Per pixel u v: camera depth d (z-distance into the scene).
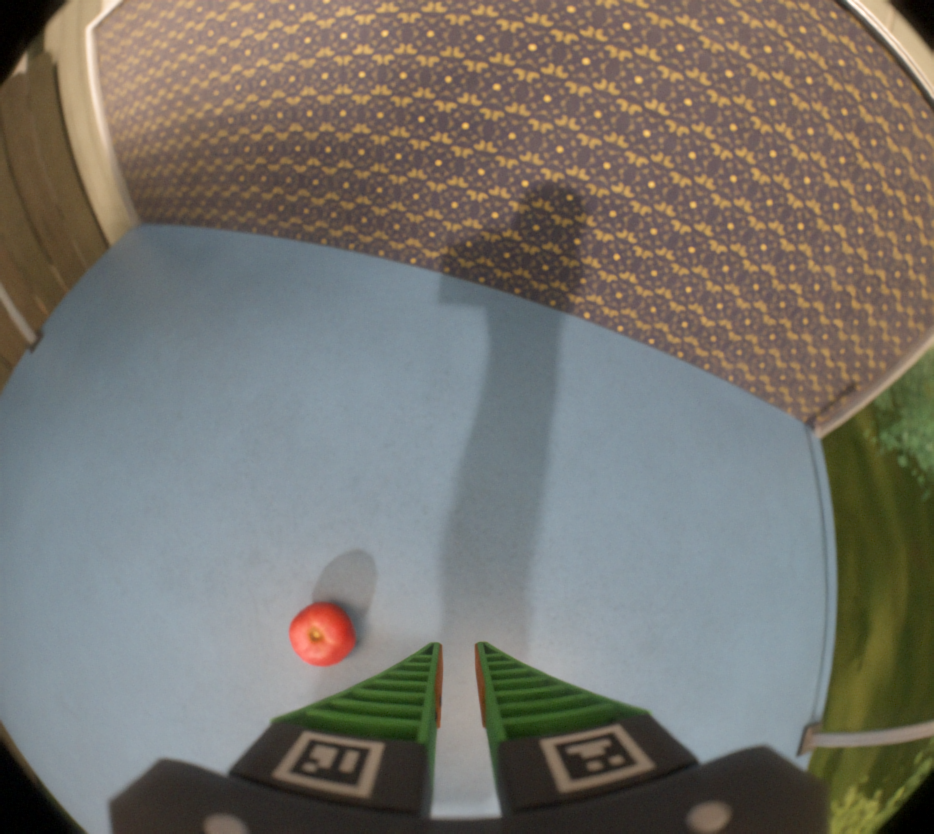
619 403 0.501
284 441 0.395
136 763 0.120
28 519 0.219
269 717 0.232
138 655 0.214
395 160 0.427
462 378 0.480
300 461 0.386
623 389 0.516
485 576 0.355
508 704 0.071
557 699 0.071
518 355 0.516
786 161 0.246
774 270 0.372
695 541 0.404
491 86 0.312
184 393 0.399
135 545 0.282
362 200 0.496
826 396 0.489
